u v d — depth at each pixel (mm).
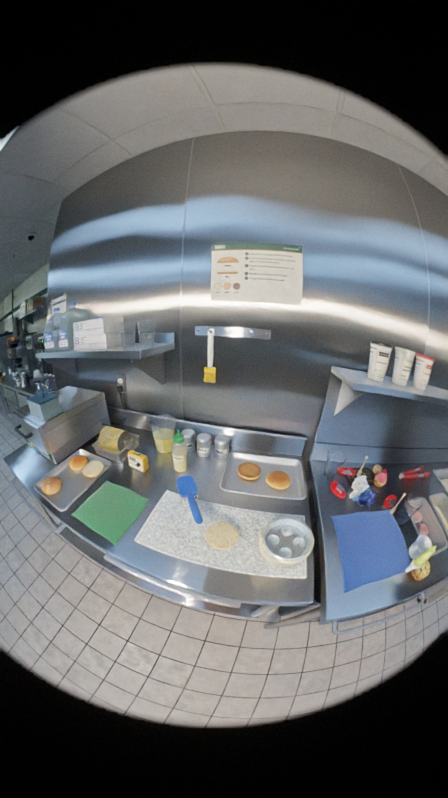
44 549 791
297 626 502
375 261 504
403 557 264
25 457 665
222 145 410
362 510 517
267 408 870
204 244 682
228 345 819
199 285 757
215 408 939
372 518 468
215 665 290
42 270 1872
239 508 592
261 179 487
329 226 512
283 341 753
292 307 695
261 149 388
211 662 312
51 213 770
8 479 1275
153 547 432
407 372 471
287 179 456
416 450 657
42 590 458
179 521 533
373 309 589
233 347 817
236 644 440
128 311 880
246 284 705
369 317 607
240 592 315
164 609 663
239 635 504
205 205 603
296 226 556
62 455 708
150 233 706
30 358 2219
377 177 264
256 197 539
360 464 770
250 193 535
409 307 515
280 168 432
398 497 515
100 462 734
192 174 532
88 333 712
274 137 319
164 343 819
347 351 687
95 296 898
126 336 898
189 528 511
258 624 570
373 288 555
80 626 349
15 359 1965
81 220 729
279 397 838
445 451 580
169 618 605
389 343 610
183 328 843
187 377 921
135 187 600
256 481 720
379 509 496
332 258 569
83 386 1152
